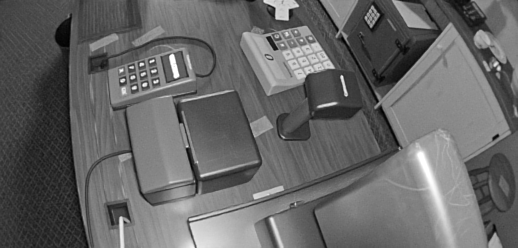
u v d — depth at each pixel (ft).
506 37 3.443
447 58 3.931
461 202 0.308
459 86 3.782
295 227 1.160
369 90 6.308
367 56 5.887
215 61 2.207
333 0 6.671
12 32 5.760
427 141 0.357
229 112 1.598
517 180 3.426
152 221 1.622
